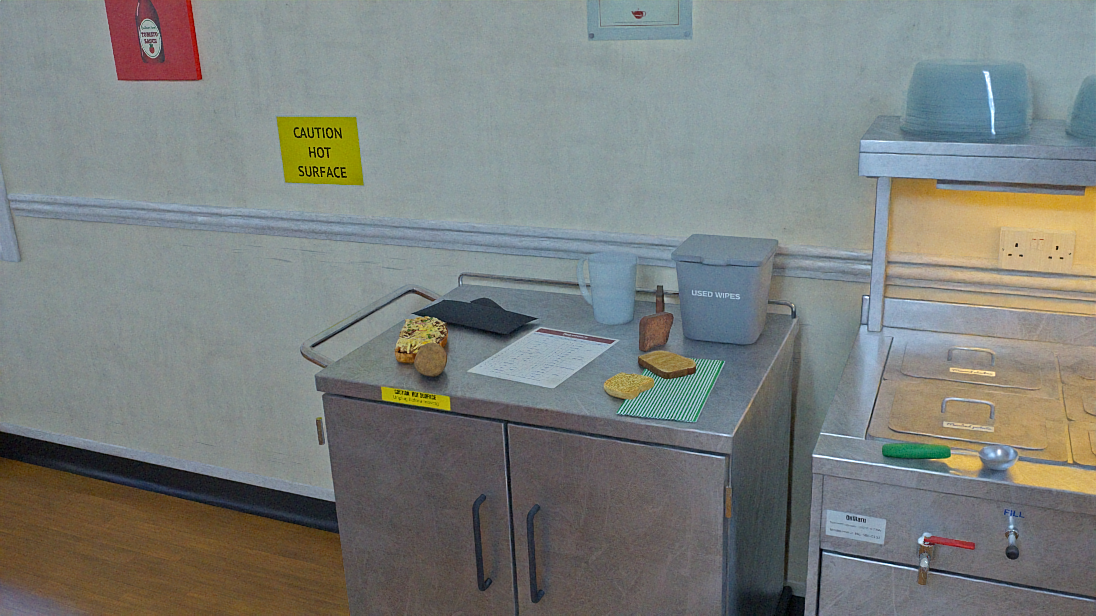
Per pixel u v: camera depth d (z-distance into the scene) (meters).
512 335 2.249
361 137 2.722
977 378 1.935
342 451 2.110
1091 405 1.797
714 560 1.821
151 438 3.470
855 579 1.758
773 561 2.348
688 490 1.796
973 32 2.036
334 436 2.105
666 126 2.365
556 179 2.525
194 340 3.231
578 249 2.538
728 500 1.756
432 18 2.523
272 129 2.836
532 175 2.549
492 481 1.971
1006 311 2.140
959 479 1.597
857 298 2.309
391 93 2.640
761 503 2.116
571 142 2.476
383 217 2.766
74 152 3.186
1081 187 1.785
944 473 1.605
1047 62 1.998
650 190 2.432
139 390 3.417
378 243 2.801
